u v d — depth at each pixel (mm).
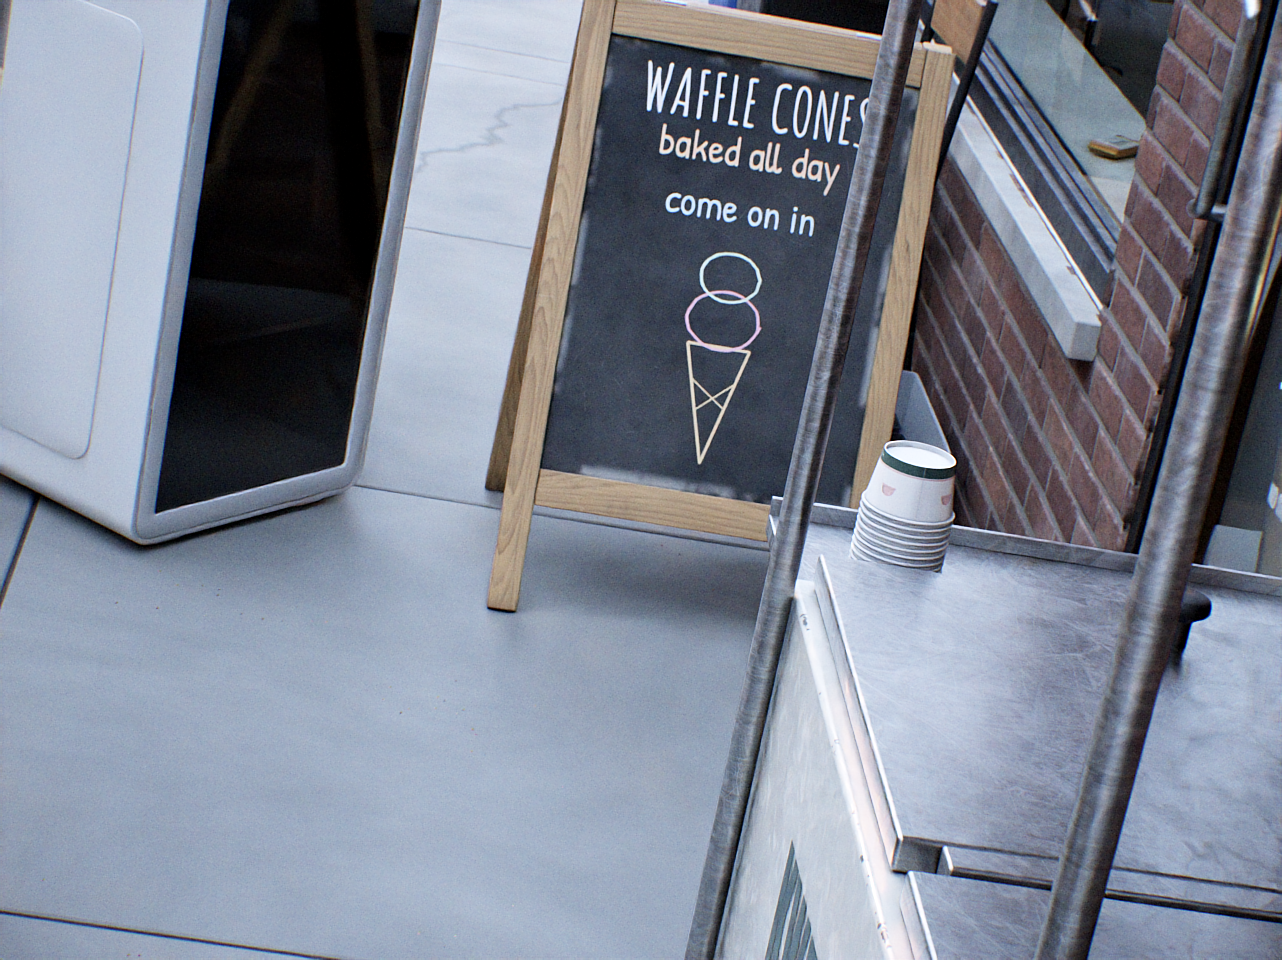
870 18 5975
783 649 2501
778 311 4627
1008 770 2173
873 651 2330
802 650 2414
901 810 2078
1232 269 1367
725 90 4589
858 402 4652
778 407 4640
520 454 4599
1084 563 2713
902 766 2145
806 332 4634
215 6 4286
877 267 4637
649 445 4625
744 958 2453
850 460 4659
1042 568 2687
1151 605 1419
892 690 2267
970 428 5326
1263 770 2259
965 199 5662
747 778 2527
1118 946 1950
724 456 4638
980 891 1986
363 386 4864
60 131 4470
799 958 2222
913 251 4633
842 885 2114
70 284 4509
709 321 4617
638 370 4613
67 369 4542
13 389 4617
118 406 4498
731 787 2529
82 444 4549
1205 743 2286
